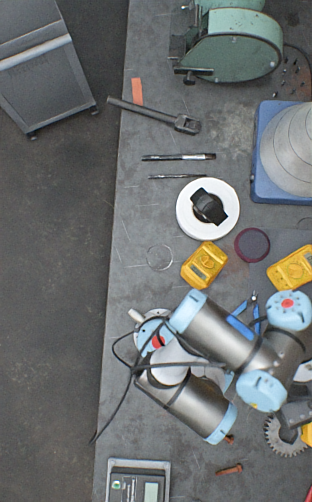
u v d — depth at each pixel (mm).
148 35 1344
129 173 1298
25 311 2147
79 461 2071
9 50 1547
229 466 1208
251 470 1206
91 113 2215
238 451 1212
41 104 1973
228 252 1271
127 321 1251
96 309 2147
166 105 1320
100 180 2216
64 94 1974
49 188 2213
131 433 1219
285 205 1285
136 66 1333
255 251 1243
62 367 2118
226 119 1314
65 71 1811
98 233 2187
